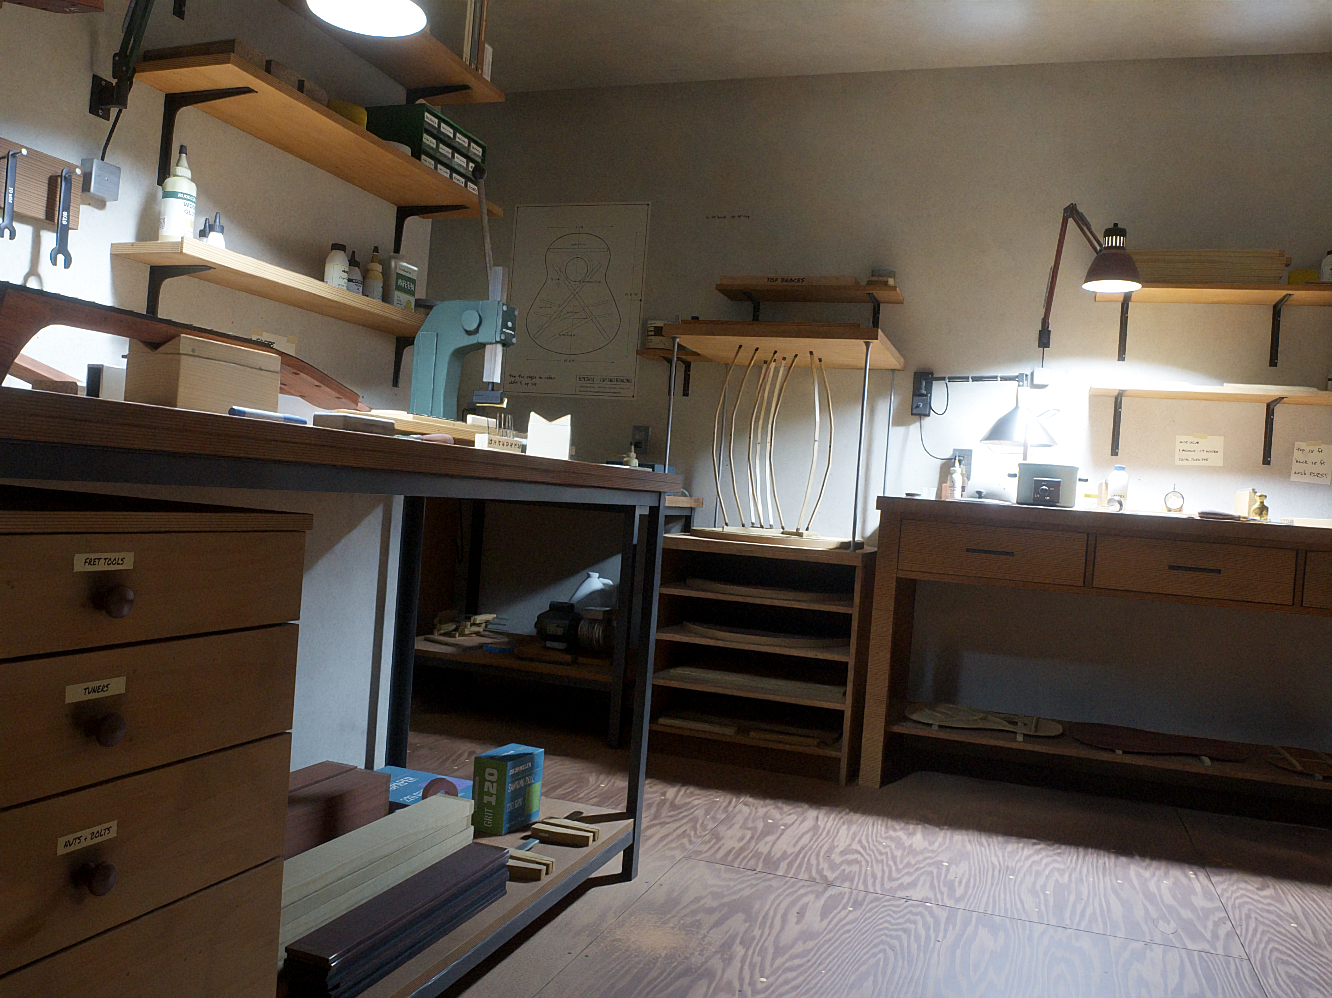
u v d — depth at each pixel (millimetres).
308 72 2163
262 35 2029
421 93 2493
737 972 1920
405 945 1539
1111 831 2979
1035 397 3768
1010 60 3782
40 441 874
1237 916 2363
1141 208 3663
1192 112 3613
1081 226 3494
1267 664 3503
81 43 1648
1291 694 3476
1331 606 2873
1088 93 3728
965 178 3863
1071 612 3712
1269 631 3503
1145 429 3645
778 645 3402
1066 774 3631
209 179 1932
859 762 3549
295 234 2167
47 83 1598
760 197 4118
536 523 4403
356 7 1589
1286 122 3515
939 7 3426
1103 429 3690
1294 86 3508
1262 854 2846
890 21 3557
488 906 1786
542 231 4422
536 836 2154
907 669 3798
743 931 2108
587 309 4346
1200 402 3589
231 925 1179
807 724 3592
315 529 2301
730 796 3073
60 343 1660
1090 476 3701
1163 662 3610
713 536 3506
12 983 913
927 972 1974
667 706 3762
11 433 817
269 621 1208
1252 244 3544
